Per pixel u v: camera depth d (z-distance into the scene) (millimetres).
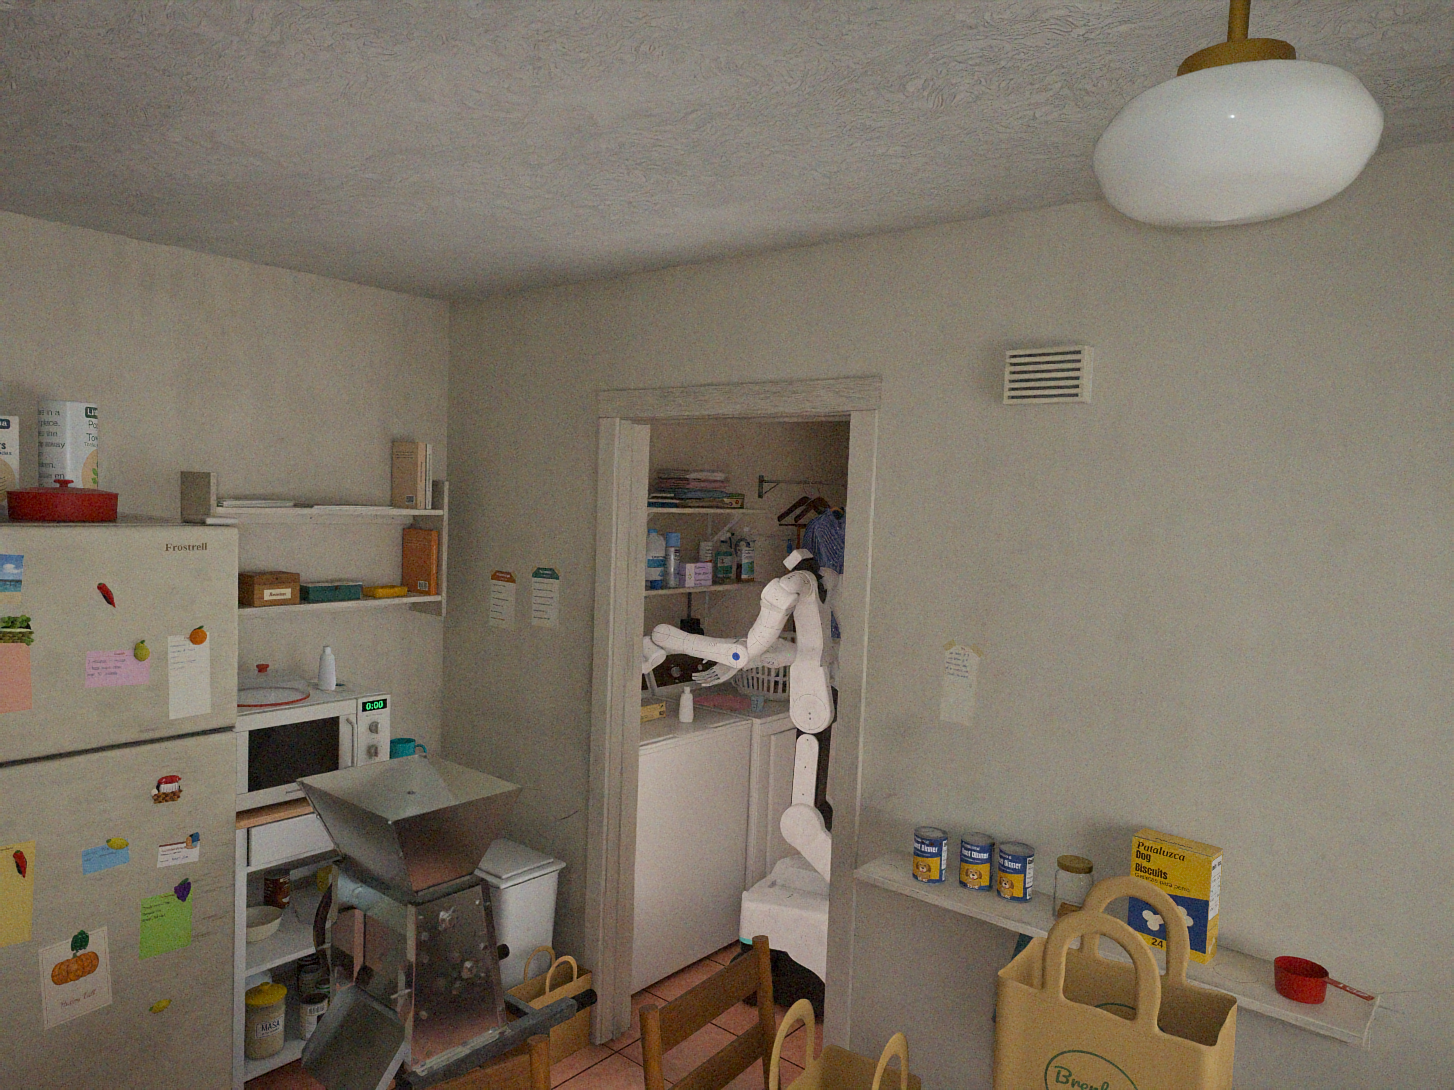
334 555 3368
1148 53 1449
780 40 1441
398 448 3469
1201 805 2031
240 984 2734
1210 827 2021
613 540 3102
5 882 2032
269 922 2987
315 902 3194
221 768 2345
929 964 2441
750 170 2024
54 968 2111
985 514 2315
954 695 2377
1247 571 1965
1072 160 1900
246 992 2878
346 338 3347
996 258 2282
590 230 2545
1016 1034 1499
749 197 2210
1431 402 1771
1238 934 1994
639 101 1678
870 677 2527
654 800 3487
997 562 2299
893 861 2403
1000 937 2319
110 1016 2202
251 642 3173
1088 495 2161
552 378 3286
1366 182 1825
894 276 2453
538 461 3343
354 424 3390
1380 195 1812
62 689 2083
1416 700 1796
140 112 1836
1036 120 1698
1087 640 2170
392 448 3507
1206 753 2022
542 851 3382
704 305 2852
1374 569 1831
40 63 1638
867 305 2505
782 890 3750
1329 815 1888
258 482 3154
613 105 1706
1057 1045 1463
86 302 2760
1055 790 2225
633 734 3225
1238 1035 2000
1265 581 1945
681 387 2894
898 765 2481
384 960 2473
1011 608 2280
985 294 2301
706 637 3521
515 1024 2522
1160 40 1408
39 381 2689
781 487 5294
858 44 1443
